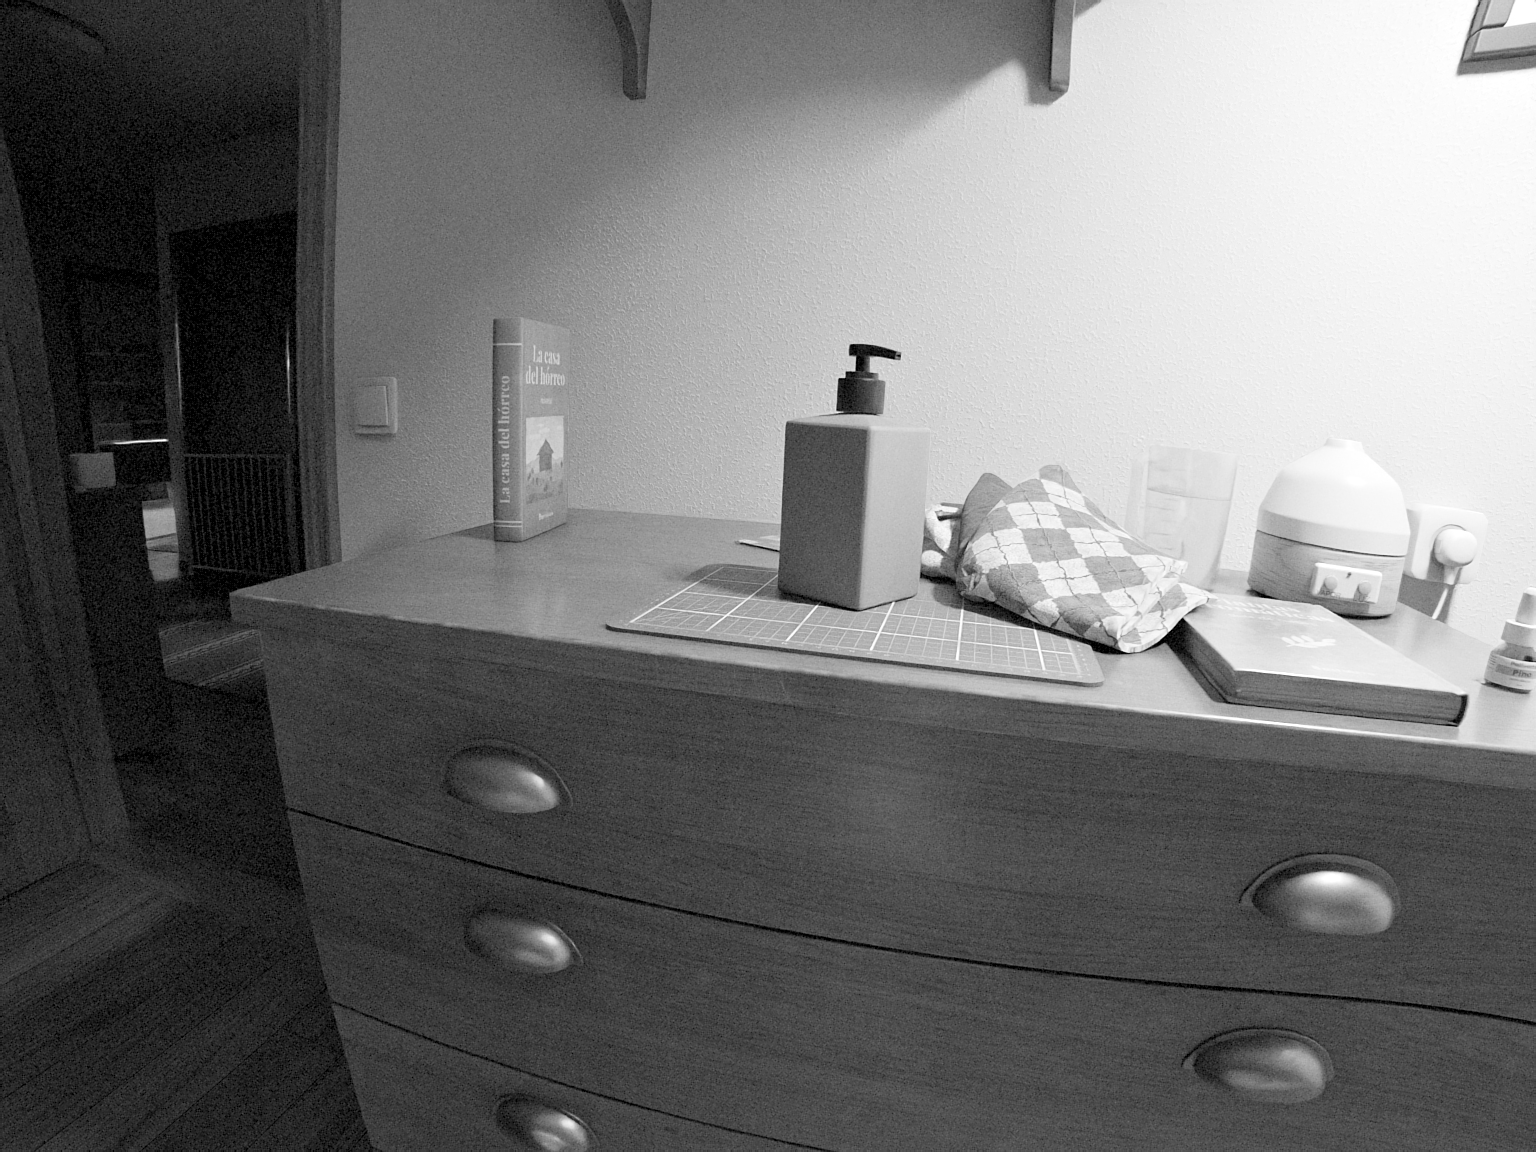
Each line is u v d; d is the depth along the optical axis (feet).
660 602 1.813
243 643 10.586
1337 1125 1.439
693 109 2.857
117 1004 3.932
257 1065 3.685
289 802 1.937
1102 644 1.679
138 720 6.661
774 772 1.549
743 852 1.612
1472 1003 1.304
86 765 5.307
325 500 3.645
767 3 2.680
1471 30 2.145
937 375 2.905
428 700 1.720
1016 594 1.779
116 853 5.362
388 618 1.639
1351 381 2.516
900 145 2.718
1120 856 1.419
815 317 2.960
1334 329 2.489
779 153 2.829
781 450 3.119
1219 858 1.371
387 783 1.818
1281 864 1.336
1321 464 2.119
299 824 1.948
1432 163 2.263
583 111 2.956
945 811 1.483
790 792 1.552
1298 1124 1.461
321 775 1.875
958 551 2.114
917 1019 1.616
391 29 3.048
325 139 3.186
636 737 1.606
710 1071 1.796
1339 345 2.497
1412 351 2.429
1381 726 1.234
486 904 1.823
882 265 2.851
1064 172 2.602
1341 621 1.732
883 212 2.799
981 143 2.646
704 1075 1.805
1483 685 1.486
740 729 1.544
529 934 1.761
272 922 4.884
